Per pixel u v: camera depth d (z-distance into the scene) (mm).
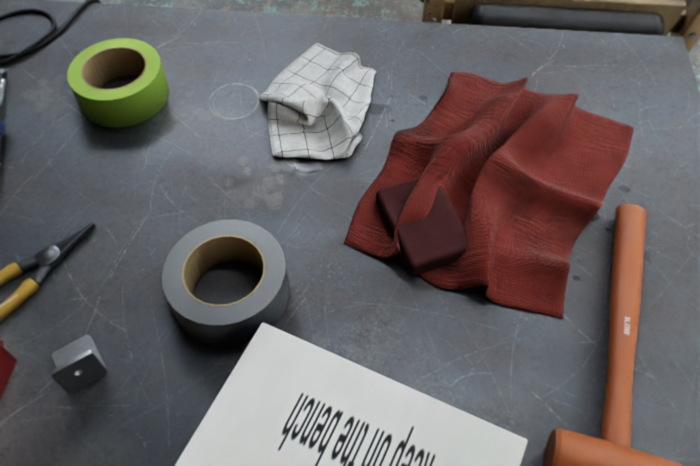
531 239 721
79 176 779
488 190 733
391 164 784
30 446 597
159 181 774
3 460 589
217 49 909
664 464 542
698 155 794
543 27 935
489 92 853
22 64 893
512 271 691
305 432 552
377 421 557
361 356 646
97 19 948
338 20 944
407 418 558
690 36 968
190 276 671
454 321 667
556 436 557
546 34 924
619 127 819
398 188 734
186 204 754
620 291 656
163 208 751
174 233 731
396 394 571
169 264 652
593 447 547
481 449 543
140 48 839
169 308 677
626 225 705
